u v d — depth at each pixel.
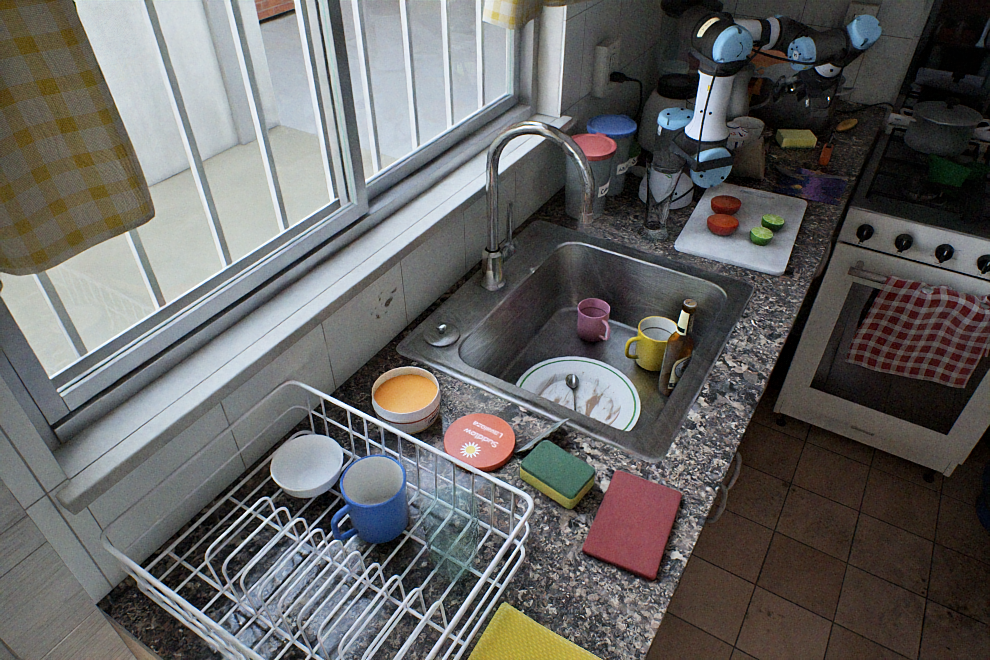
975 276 1.667
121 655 0.928
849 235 1.756
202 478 0.944
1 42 0.560
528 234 1.519
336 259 1.107
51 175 0.631
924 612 1.787
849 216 1.730
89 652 0.876
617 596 0.860
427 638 0.821
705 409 1.107
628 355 1.410
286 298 1.027
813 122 1.907
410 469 1.018
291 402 1.056
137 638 0.824
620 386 1.364
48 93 0.597
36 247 0.635
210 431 0.926
